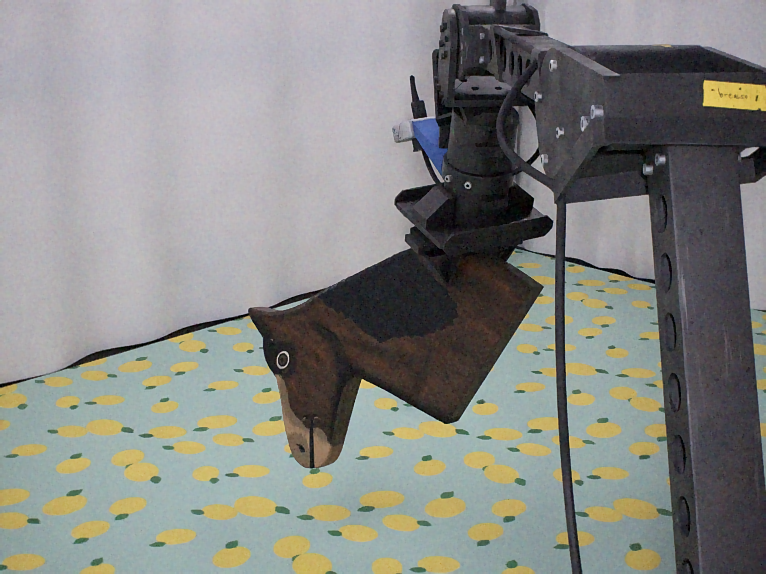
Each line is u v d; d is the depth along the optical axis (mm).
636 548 1241
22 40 1541
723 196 562
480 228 1103
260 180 1868
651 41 1978
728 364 550
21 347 1639
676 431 561
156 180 1739
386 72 1998
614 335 1824
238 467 1407
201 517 1296
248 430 1502
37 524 1280
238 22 1778
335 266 2031
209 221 1828
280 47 1849
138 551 1230
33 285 1627
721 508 541
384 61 1990
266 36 1819
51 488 1356
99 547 1237
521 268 2136
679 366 555
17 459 1423
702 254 557
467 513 1308
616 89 564
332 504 1325
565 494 615
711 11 1899
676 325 557
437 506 1322
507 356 1740
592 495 1348
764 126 566
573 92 617
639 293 2010
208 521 1288
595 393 1617
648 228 2060
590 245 2158
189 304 1842
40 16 1551
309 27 1886
